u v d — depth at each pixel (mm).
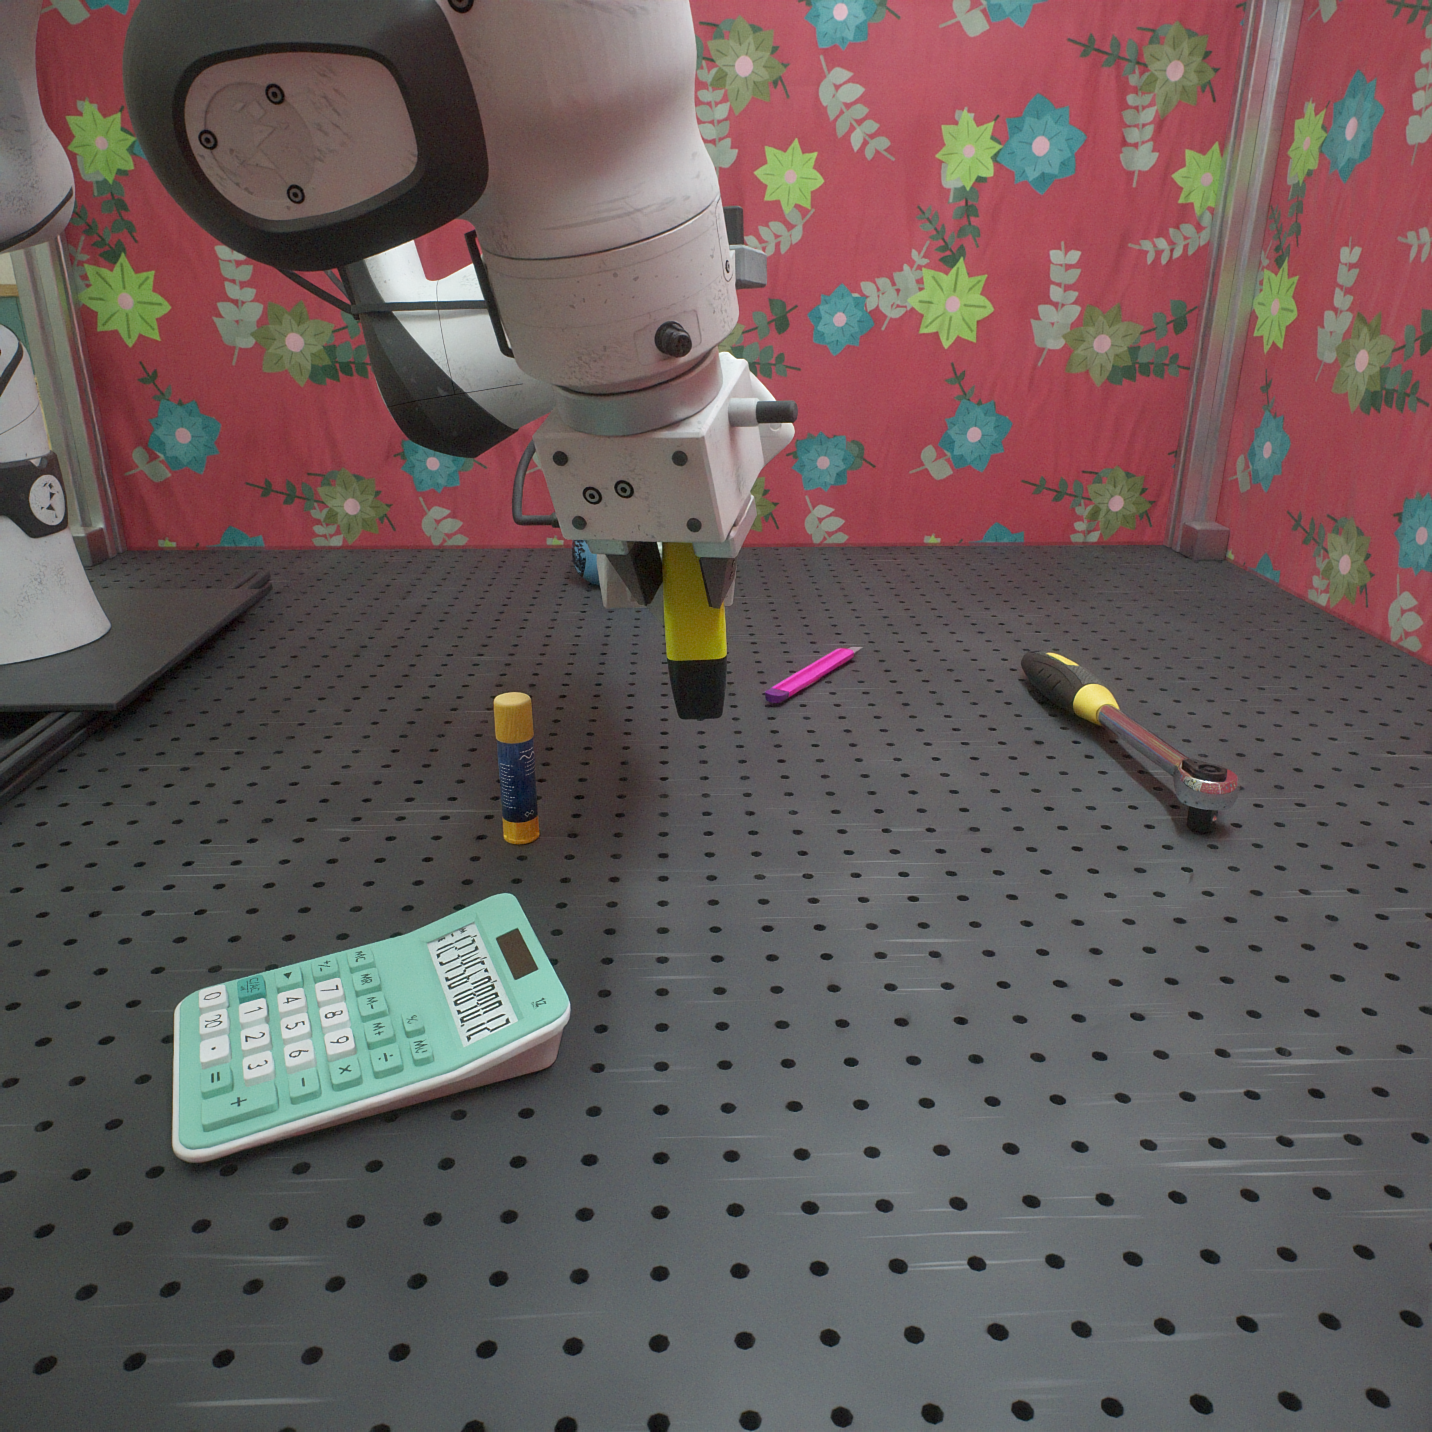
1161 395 1259
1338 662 924
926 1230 374
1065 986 506
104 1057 455
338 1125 419
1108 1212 382
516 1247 367
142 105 342
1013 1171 399
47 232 844
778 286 1200
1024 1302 348
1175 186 1180
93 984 501
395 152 340
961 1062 454
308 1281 355
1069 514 1305
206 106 333
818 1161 403
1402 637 952
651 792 688
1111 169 1171
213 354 1202
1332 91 1044
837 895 575
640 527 456
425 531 1282
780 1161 403
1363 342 1001
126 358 1200
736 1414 314
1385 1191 395
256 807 667
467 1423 312
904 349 1230
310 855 613
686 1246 368
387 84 328
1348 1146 411
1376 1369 328
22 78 739
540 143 350
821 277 1199
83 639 866
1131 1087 441
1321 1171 400
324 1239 370
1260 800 681
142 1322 341
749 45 1116
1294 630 1007
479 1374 325
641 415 420
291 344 1202
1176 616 1047
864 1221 378
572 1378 324
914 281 1204
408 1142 411
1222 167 1171
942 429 1263
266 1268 359
